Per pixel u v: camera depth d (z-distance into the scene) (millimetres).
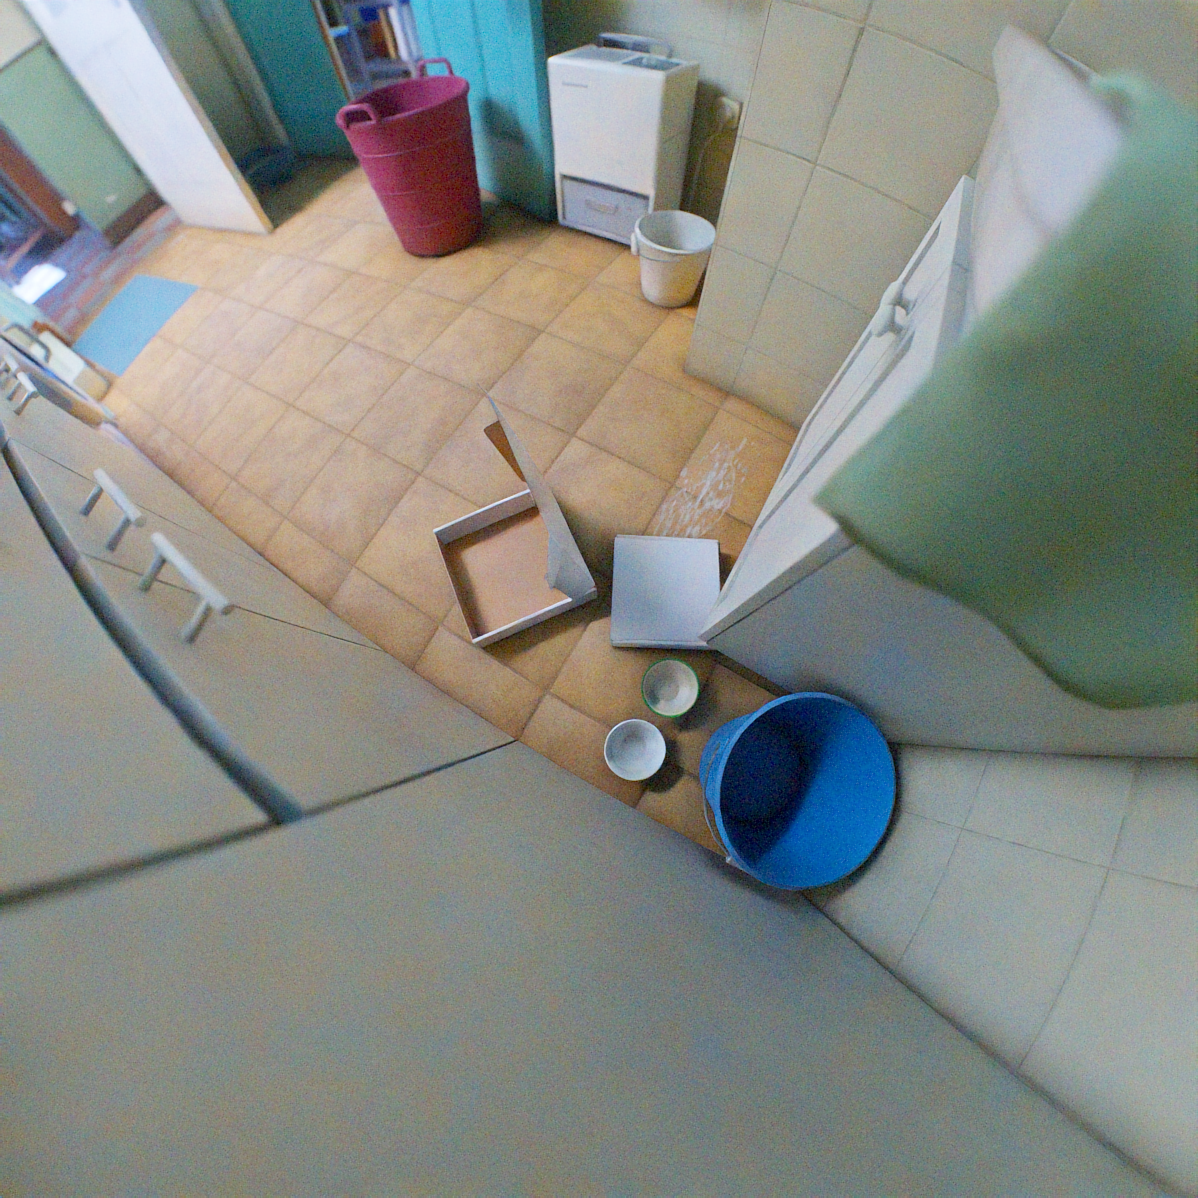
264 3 681
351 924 127
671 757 794
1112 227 53
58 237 1448
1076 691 204
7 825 59
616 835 463
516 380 1001
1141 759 251
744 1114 113
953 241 282
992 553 172
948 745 520
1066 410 100
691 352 939
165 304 1152
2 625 106
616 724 809
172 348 1085
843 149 413
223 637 291
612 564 885
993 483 143
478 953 153
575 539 898
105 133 934
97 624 168
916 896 430
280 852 138
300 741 235
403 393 996
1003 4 162
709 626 671
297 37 826
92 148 931
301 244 1197
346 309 1085
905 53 265
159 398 1027
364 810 212
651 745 781
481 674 829
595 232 1118
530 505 905
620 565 829
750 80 383
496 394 990
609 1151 81
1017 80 98
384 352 1034
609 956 202
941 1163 93
